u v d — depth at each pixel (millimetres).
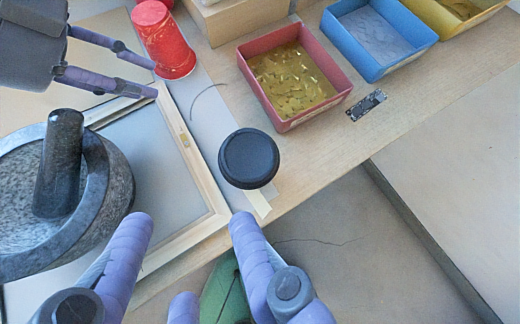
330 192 1174
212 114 368
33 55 196
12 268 201
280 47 413
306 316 57
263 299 66
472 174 694
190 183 325
